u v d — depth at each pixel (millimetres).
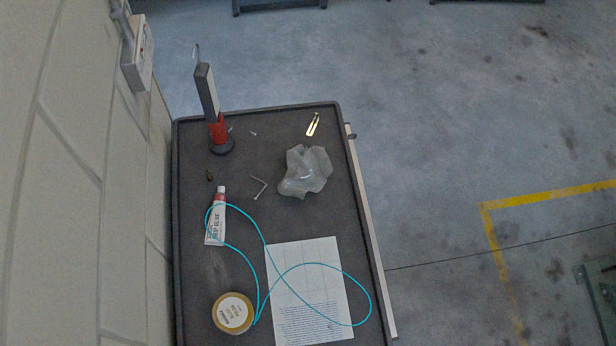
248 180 1054
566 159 2282
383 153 2260
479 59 2625
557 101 2491
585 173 2241
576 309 1862
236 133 1119
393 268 1963
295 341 875
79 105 571
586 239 2044
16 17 399
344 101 2417
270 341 874
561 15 2924
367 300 921
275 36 2652
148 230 865
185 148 1093
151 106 1008
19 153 399
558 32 2820
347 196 1041
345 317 902
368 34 2687
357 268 956
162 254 961
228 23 2703
